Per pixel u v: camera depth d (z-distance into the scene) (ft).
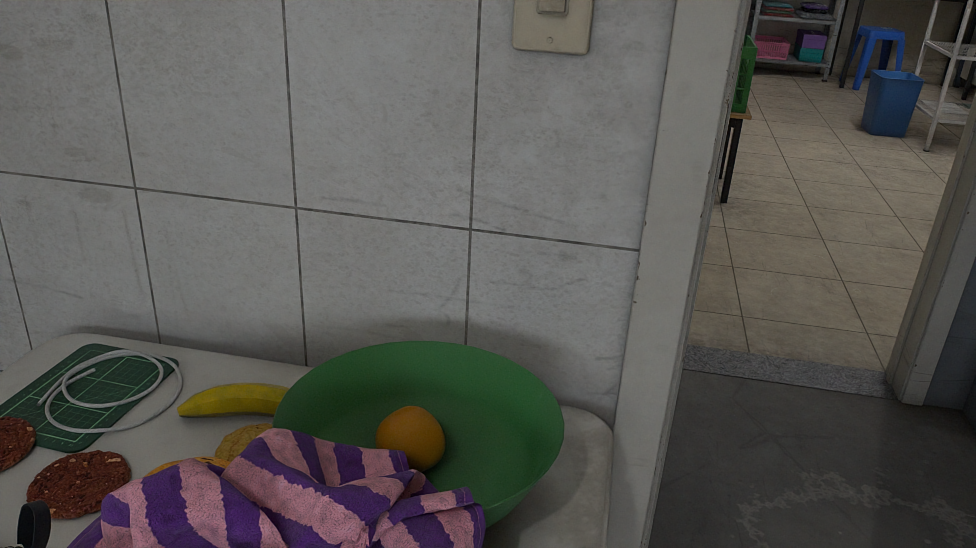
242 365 3.007
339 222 2.830
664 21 2.314
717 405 6.950
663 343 2.737
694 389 7.163
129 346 3.087
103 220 3.038
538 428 2.416
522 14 2.366
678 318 2.684
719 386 7.227
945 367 6.918
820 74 21.411
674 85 2.353
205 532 1.781
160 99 2.760
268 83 2.652
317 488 1.850
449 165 2.649
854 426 6.759
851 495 5.952
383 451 2.276
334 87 2.611
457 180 2.667
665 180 2.485
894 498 5.941
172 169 2.875
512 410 2.543
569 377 2.918
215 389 2.681
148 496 1.746
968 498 5.976
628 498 3.062
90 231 3.073
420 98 2.568
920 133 16.110
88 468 2.407
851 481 6.099
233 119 2.737
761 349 7.869
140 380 2.867
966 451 6.508
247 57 2.627
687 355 7.678
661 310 2.684
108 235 3.064
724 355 7.711
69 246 3.127
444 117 2.580
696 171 2.453
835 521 5.688
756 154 14.093
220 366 2.993
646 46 2.355
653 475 2.993
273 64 2.619
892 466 6.288
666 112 2.393
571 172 2.574
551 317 2.823
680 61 2.320
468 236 2.750
